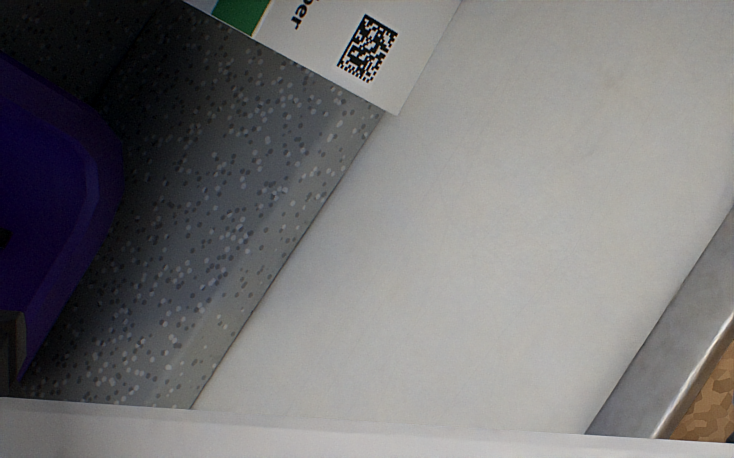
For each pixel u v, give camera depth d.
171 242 0.509
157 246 0.510
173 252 0.507
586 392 0.461
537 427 0.463
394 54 0.416
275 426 0.137
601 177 0.479
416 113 0.512
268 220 0.497
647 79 0.483
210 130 0.516
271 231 0.500
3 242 0.539
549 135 0.490
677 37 0.483
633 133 0.479
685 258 0.461
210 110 0.519
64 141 0.451
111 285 0.513
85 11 0.522
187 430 0.134
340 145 0.505
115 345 0.505
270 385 0.503
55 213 0.468
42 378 0.514
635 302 0.463
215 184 0.508
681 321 0.436
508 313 0.478
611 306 0.466
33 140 0.462
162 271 0.507
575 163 0.484
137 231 0.516
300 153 0.499
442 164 0.502
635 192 0.473
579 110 0.489
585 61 0.493
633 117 0.481
